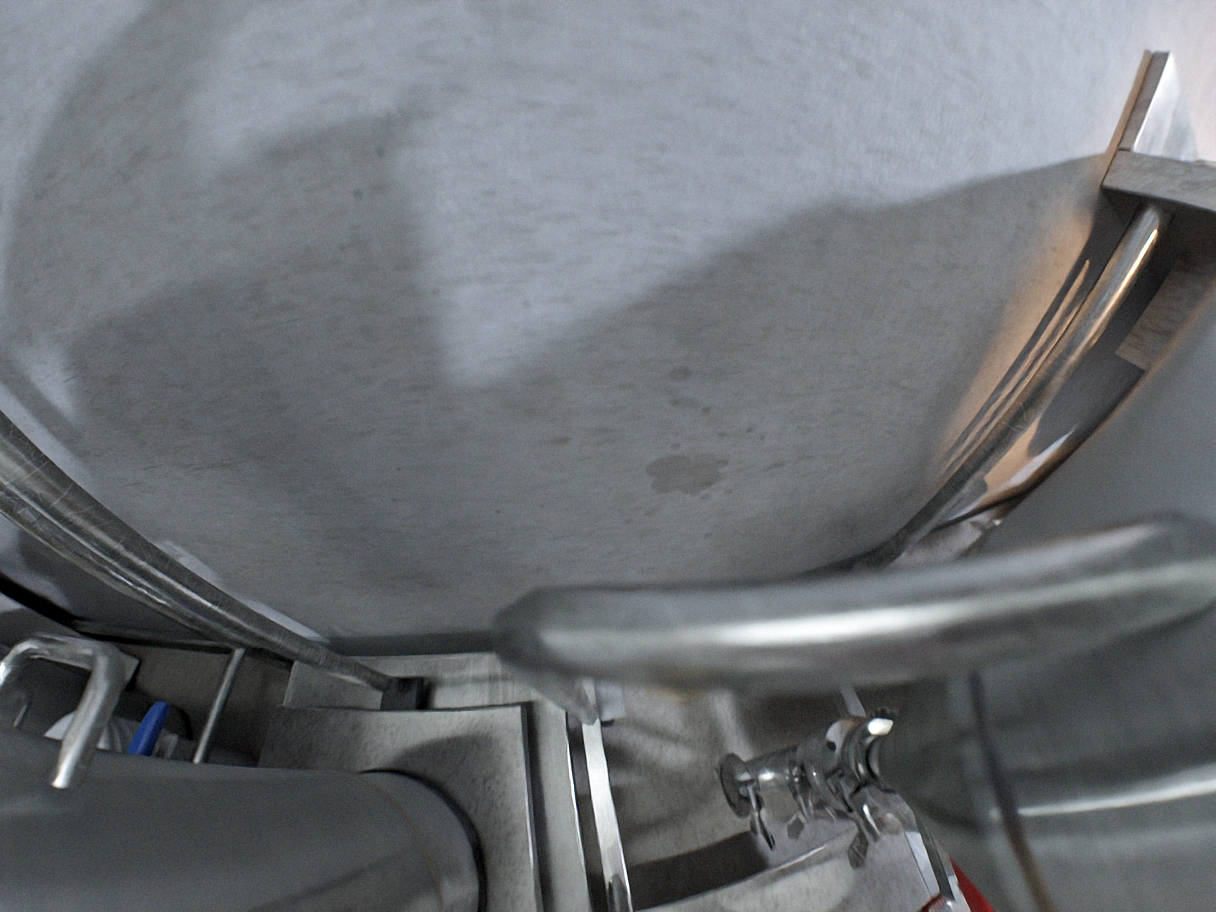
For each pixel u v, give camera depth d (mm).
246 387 149
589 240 146
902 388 262
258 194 88
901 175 128
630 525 332
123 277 79
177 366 123
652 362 204
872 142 116
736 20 78
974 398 299
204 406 146
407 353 167
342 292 133
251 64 52
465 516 276
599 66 90
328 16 52
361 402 180
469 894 172
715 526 368
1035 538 61
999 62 70
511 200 125
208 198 79
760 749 461
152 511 186
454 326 163
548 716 396
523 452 237
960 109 96
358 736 292
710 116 109
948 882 94
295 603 345
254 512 220
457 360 177
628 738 487
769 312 190
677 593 57
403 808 188
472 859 207
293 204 98
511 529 301
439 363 176
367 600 362
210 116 58
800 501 371
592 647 55
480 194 120
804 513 397
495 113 97
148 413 132
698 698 539
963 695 62
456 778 278
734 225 149
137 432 136
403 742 298
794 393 244
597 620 57
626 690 553
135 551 99
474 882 188
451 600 390
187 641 323
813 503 383
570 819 297
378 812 162
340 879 90
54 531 122
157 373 119
